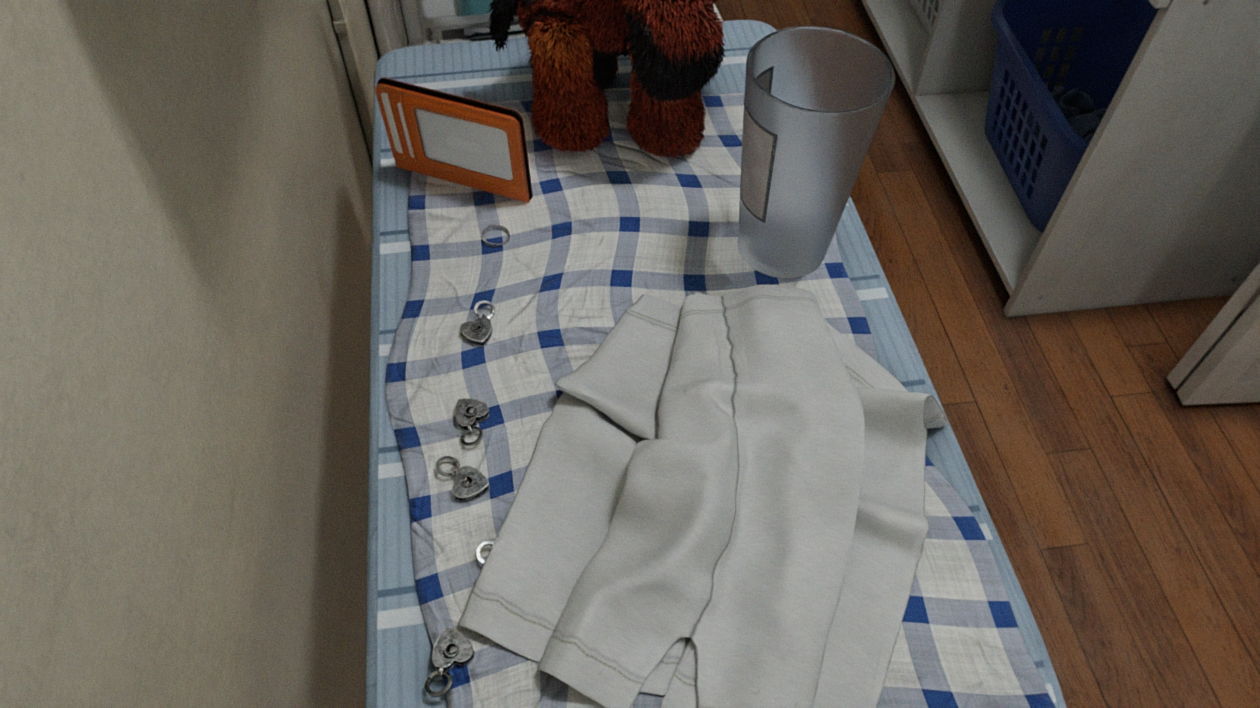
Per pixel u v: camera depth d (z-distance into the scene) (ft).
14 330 1.081
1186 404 5.367
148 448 1.406
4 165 1.097
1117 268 5.572
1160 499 5.051
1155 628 4.607
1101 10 6.253
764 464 1.714
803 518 1.640
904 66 7.077
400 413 1.849
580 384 1.818
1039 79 5.545
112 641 1.241
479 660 1.549
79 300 1.243
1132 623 4.621
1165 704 4.381
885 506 1.680
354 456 2.827
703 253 2.132
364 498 2.911
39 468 1.108
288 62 2.492
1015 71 5.889
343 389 2.766
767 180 1.853
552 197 2.237
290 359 2.229
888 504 1.715
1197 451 5.242
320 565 2.317
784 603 1.558
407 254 2.118
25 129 1.151
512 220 2.187
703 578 1.579
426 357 1.936
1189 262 5.621
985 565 1.669
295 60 2.572
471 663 1.544
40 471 1.110
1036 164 5.818
